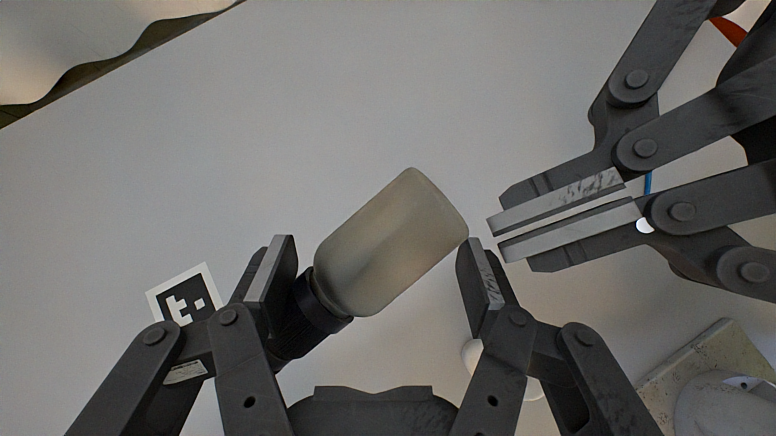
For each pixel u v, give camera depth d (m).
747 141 0.084
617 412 0.072
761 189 0.069
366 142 0.408
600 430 0.073
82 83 0.507
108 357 0.360
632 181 0.393
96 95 0.426
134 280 0.377
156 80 0.429
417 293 0.370
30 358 0.361
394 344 0.359
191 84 0.427
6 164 0.408
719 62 0.423
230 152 0.407
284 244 0.119
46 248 0.386
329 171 0.401
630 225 0.082
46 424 0.348
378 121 0.413
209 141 0.411
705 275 0.076
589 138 0.405
